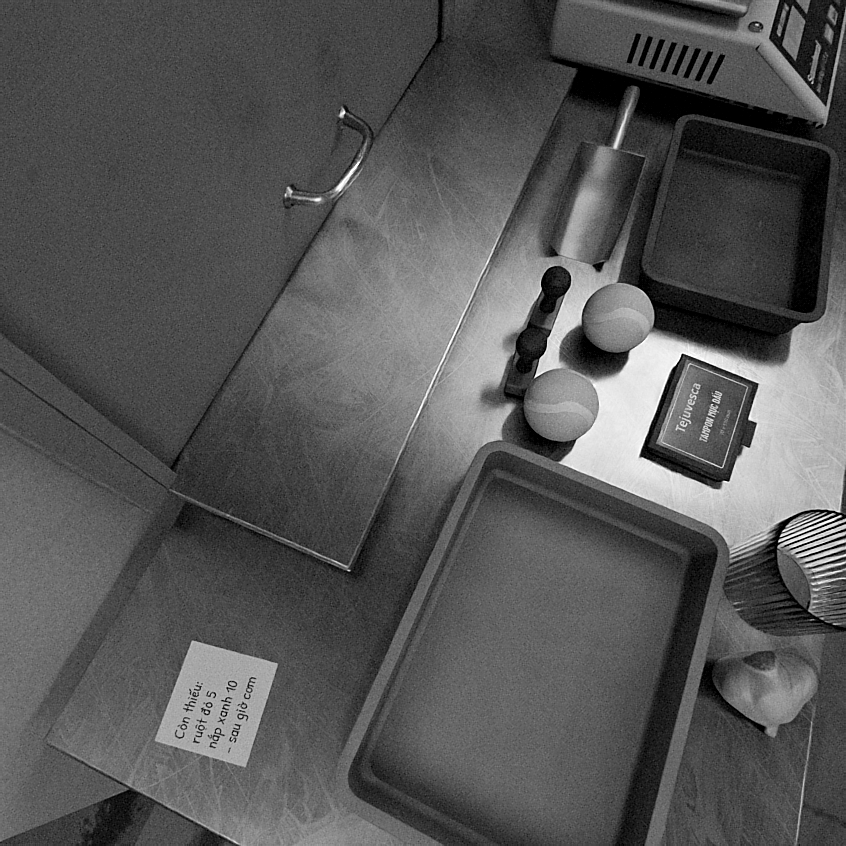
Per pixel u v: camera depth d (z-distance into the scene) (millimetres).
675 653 458
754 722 453
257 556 507
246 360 537
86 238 324
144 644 478
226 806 432
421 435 552
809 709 456
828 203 606
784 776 438
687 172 679
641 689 459
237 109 406
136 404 418
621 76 752
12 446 355
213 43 362
